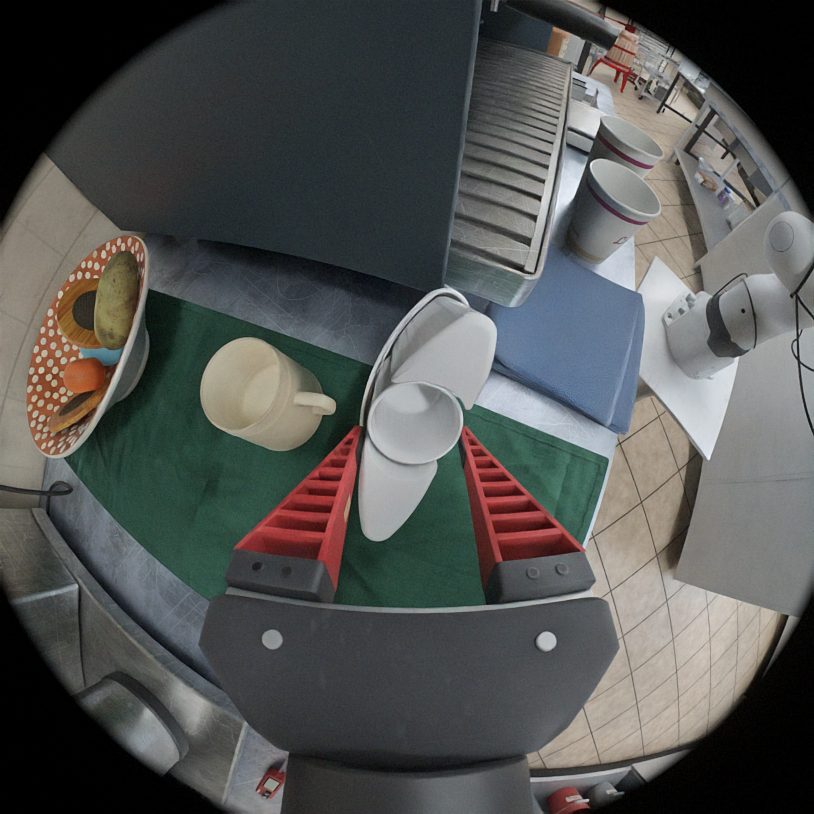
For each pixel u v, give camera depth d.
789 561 0.375
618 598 0.998
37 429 0.187
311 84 0.078
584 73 2.185
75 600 0.180
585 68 2.273
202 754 0.150
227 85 0.076
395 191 0.133
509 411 0.276
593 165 0.223
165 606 0.233
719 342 0.349
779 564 0.411
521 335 0.273
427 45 0.055
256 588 0.082
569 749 0.792
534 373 0.268
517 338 0.270
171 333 0.301
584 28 0.083
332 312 0.300
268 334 0.295
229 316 0.302
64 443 0.186
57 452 0.177
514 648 0.061
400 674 0.056
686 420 0.436
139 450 0.271
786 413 0.565
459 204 0.195
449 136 0.093
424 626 0.068
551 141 0.221
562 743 0.810
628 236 0.245
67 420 0.184
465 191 0.200
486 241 0.187
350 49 0.060
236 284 0.313
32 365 0.203
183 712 0.166
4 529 0.138
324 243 0.200
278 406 0.201
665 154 1.709
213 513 0.257
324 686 0.052
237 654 0.056
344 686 0.053
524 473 0.262
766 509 0.558
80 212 0.210
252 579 0.081
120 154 0.119
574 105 0.358
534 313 0.280
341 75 0.073
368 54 0.062
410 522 0.255
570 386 0.265
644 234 1.412
